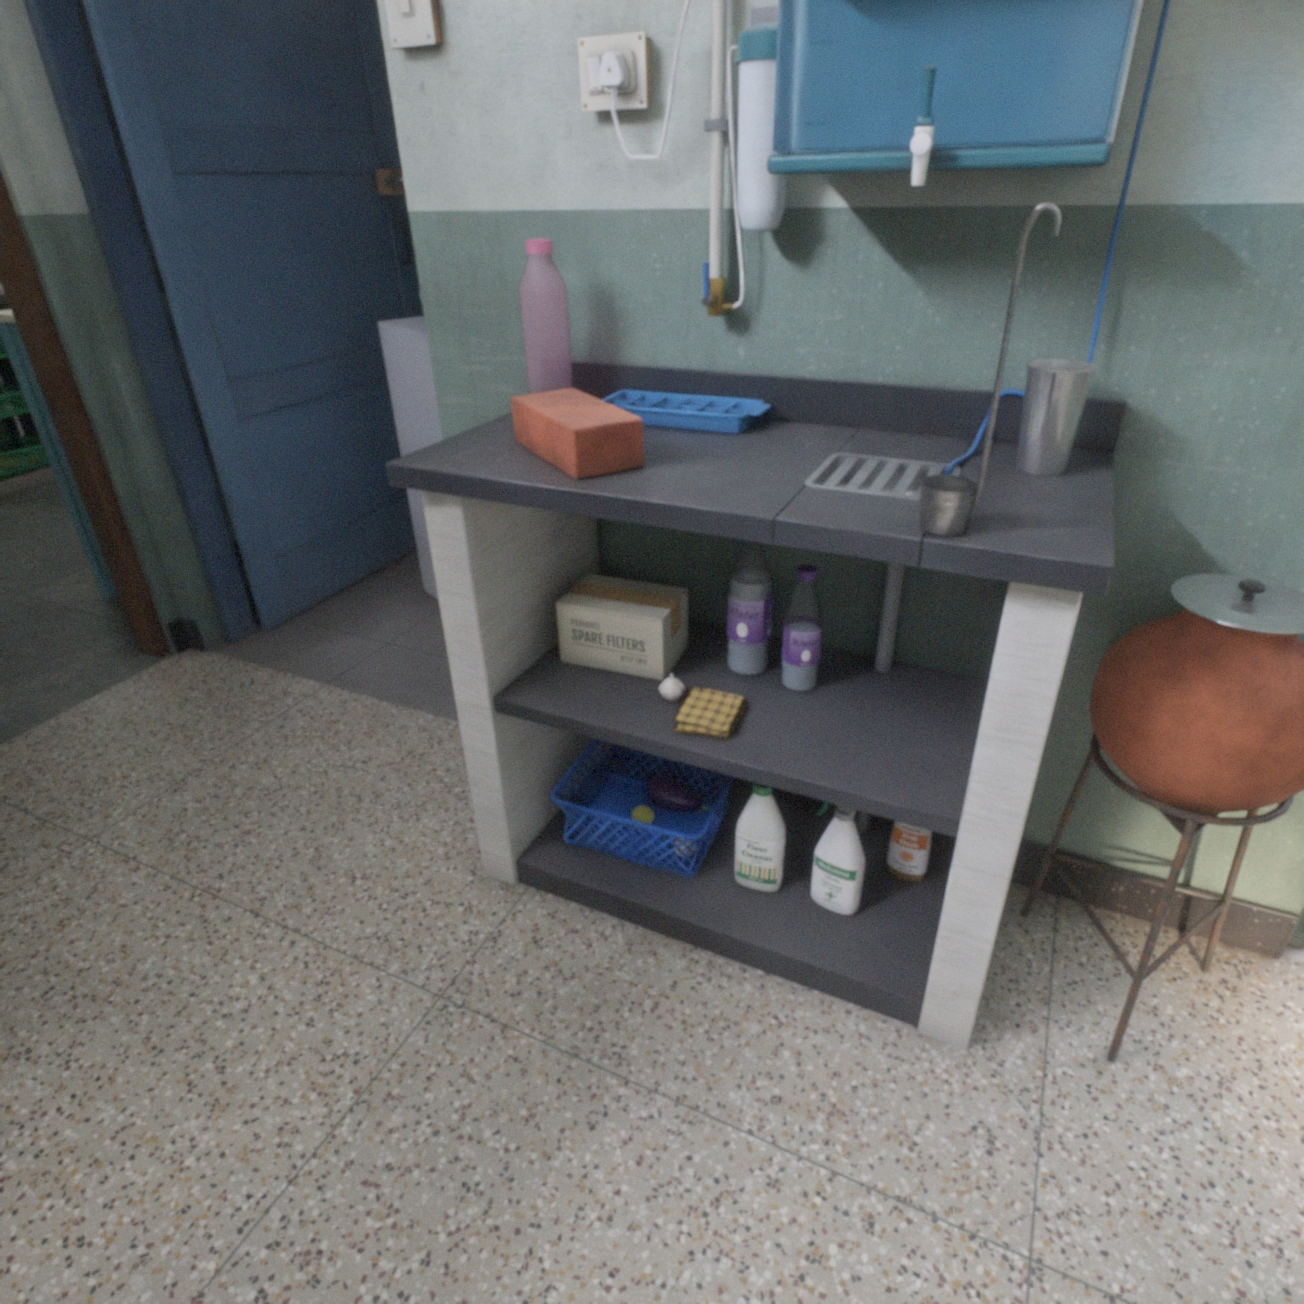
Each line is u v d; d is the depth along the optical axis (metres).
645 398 1.430
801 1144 1.168
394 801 1.837
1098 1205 1.091
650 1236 1.071
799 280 1.273
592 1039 1.318
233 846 1.722
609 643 1.444
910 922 1.433
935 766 1.217
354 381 2.659
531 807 1.604
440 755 1.981
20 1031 1.352
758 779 1.233
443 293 1.557
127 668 2.374
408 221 2.938
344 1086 1.258
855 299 1.251
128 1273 1.047
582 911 1.549
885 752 1.249
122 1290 1.031
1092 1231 1.065
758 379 1.346
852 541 0.947
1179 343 1.102
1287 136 0.969
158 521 2.270
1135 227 1.068
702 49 1.189
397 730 2.075
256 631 2.555
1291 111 0.958
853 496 1.036
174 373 2.161
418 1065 1.285
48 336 1.996
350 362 2.629
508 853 1.568
